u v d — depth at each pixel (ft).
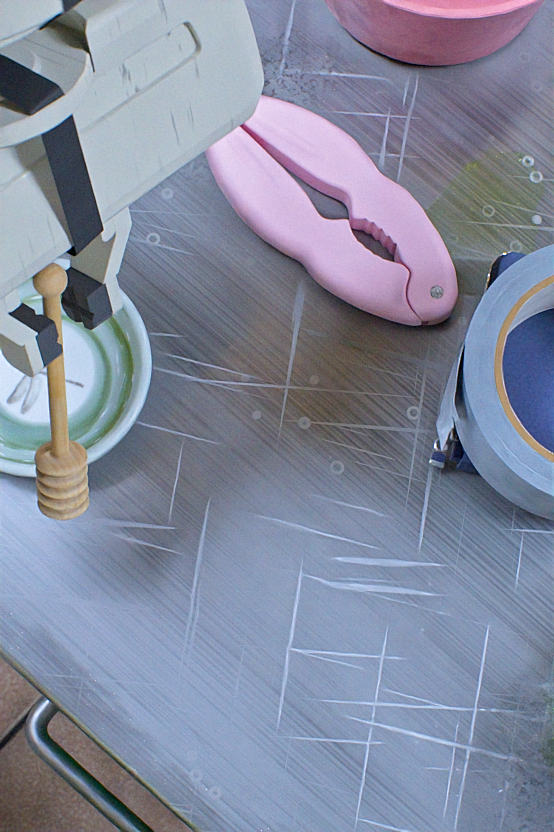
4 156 1.565
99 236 1.756
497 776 2.122
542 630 2.167
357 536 2.192
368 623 2.165
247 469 2.210
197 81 1.720
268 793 2.111
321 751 2.125
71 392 2.201
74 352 2.213
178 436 2.218
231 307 2.261
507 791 2.117
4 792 4.584
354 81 2.344
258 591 2.172
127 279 2.268
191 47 1.701
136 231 2.284
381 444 2.221
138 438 2.217
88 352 2.213
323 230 2.232
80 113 1.619
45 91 1.514
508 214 2.301
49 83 1.520
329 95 2.338
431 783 2.118
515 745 2.132
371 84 2.343
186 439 2.218
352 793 2.113
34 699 4.649
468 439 2.082
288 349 2.249
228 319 2.257
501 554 2.190
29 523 2.187
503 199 2.307
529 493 2.024
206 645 2.155
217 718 2.133
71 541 2.183
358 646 2.158
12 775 4.596
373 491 2.206
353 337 2.255
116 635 2.155
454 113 2.336
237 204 2.247
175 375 2.238
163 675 2.144
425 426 2.228
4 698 4.647
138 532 2.187
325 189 2.276
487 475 2.100
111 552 2.180
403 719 2.137
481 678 2.151
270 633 2.160
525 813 2.111
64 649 2.149
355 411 2.231
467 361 2.011
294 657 2.153
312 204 2.243
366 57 2.353
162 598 2.168
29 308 1.785
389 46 2.287
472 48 2.266
